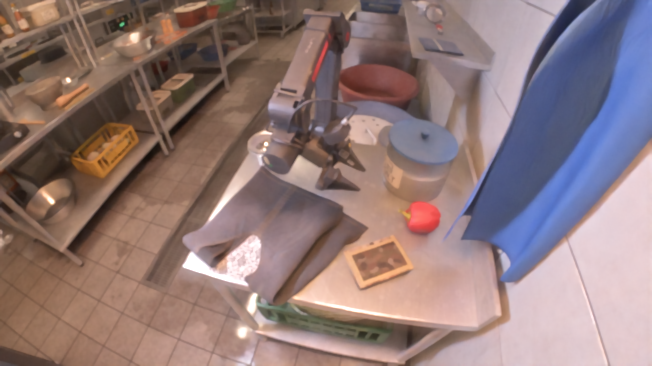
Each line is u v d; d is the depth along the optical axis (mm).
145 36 1892
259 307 953
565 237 343
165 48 1863
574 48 221
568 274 318
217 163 2124
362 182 793
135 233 1621
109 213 1733
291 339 1022
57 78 1211
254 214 699
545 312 347
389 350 984
